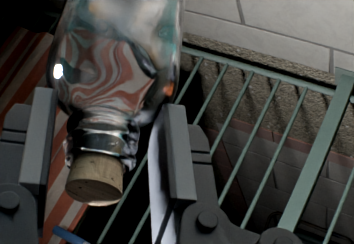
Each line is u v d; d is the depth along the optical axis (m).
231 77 2.102
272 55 1.817
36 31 2.652
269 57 1.841
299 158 2.457
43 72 2.019
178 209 0.130
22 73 1.997
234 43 1.869
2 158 0.128
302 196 1.526
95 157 0.133
